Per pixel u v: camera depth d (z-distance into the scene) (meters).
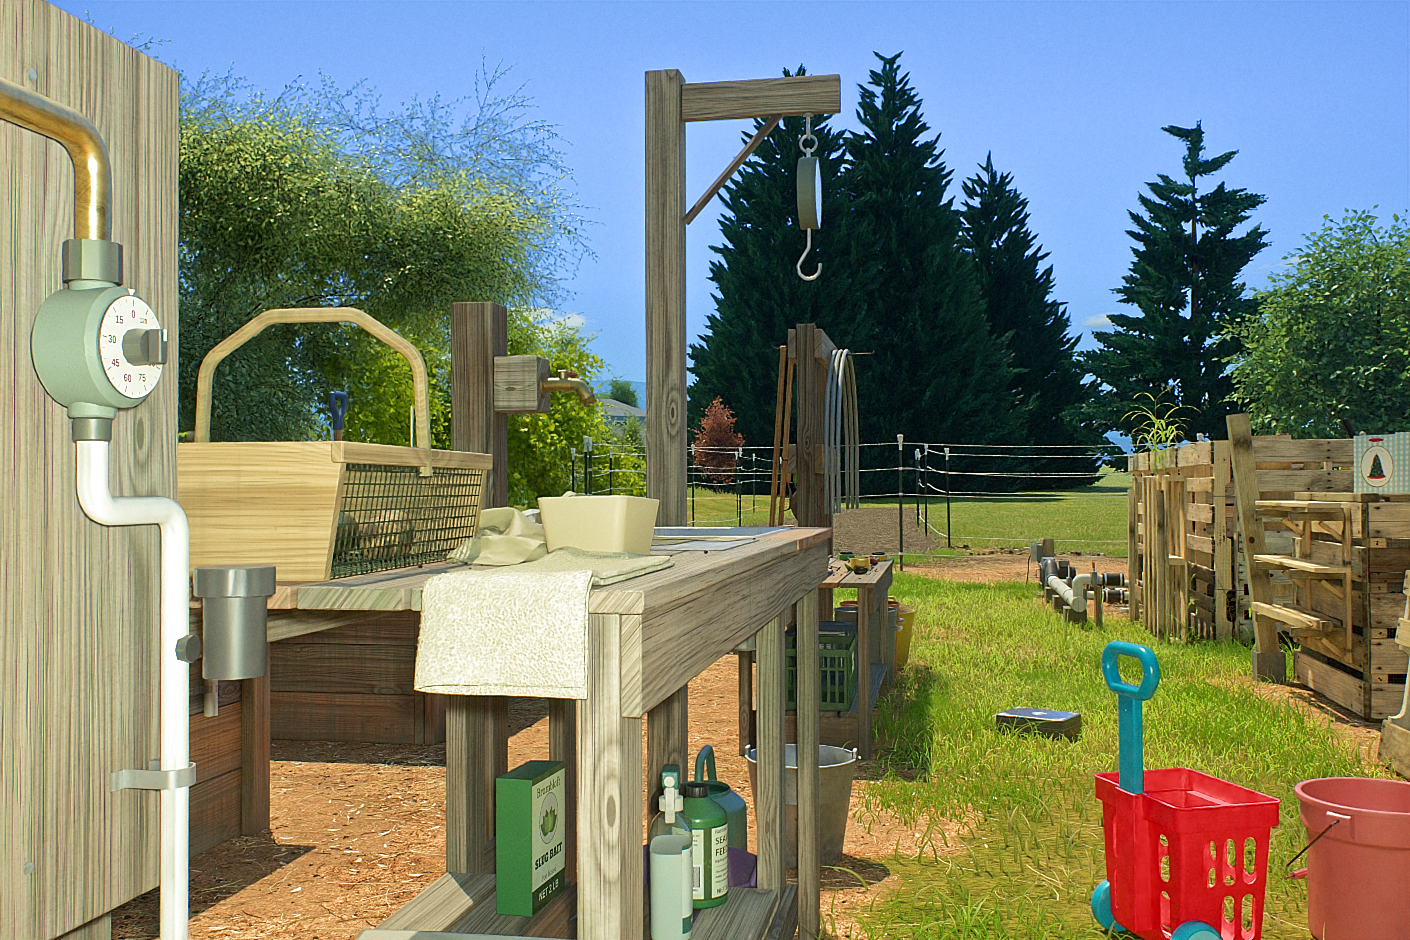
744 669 4.523
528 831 1.963
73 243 0.900
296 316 1.422
